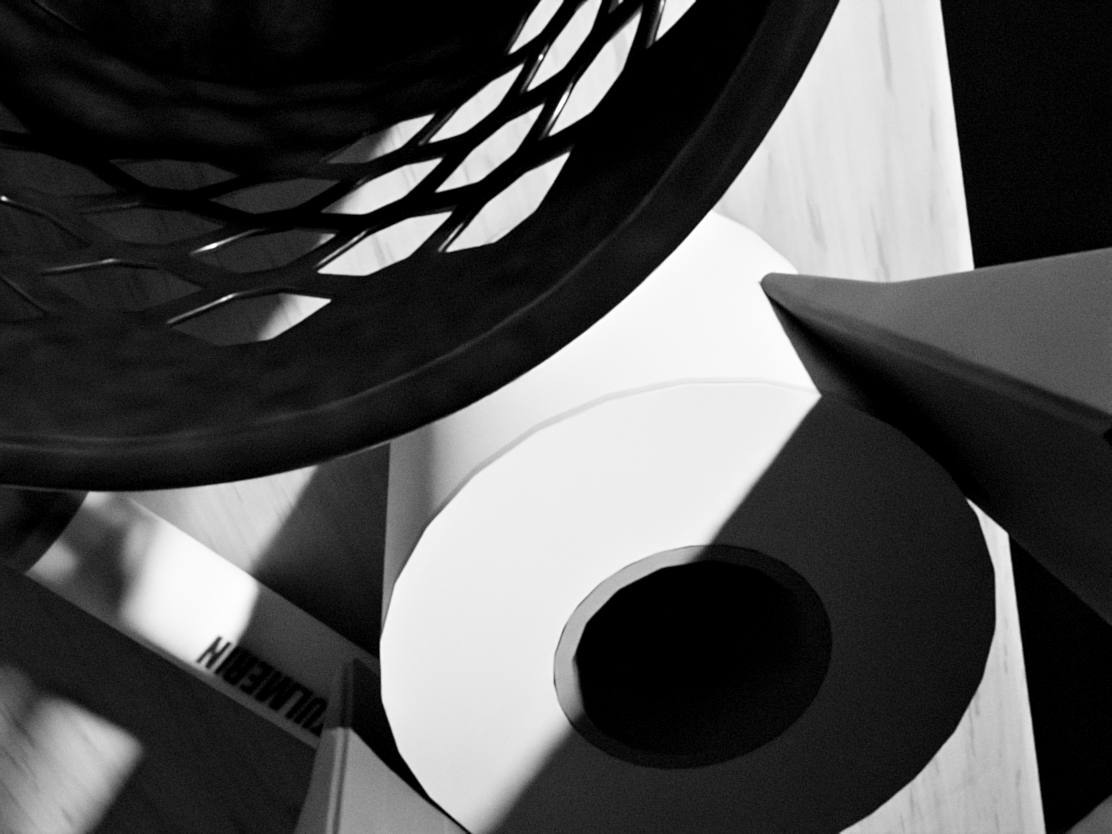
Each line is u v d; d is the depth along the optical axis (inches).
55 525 6.59
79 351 3.67
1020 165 44.61
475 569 4.87
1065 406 3.38
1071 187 45.20
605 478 4.74
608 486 4.75
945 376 4.03
